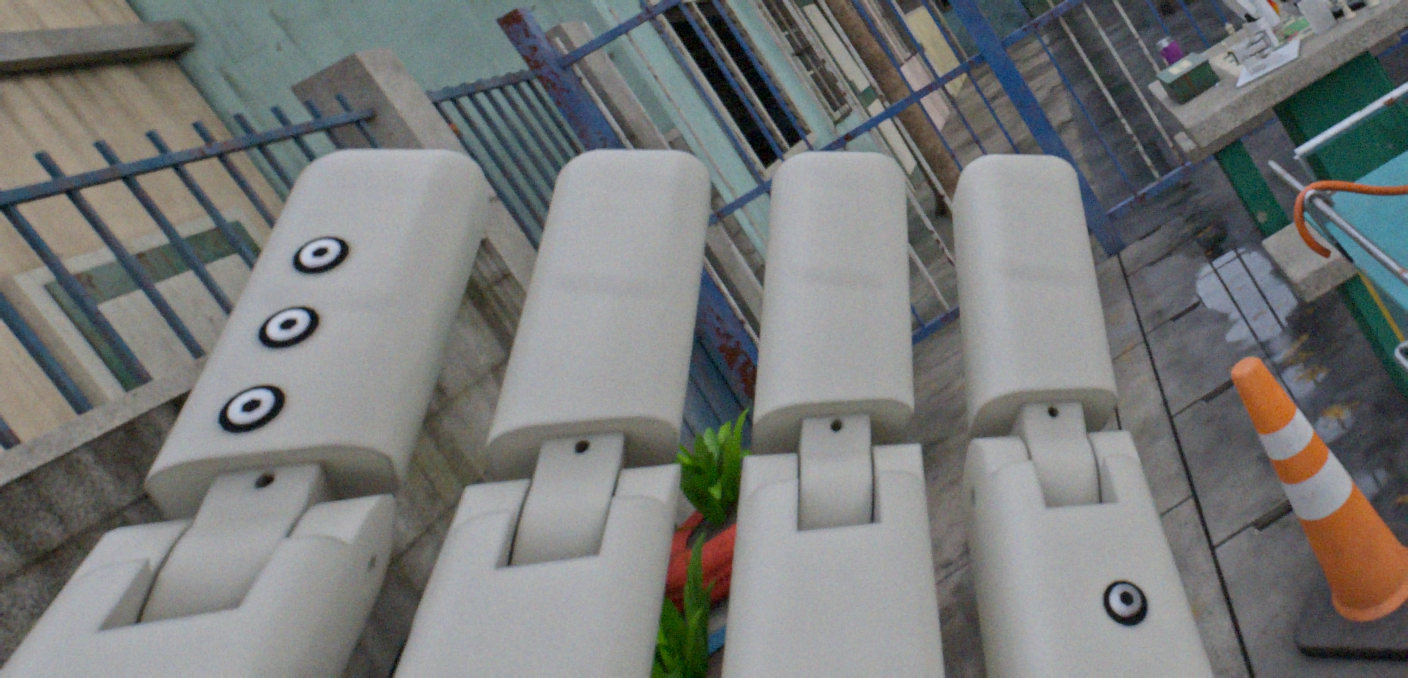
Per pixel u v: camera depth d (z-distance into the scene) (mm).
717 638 2954
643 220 104
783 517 87
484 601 78
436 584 80
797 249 106
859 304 103
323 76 3473
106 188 4589
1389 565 1895
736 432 3501
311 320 92
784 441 100
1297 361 2843
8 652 1929
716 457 3471
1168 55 3361
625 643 77
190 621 76
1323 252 858
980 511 96
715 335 4446
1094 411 107
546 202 4086
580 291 98
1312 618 1958
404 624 2539
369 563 87
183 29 5223
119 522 2155
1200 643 84
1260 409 1899
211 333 4514
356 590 84
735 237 5284
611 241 102
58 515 2082
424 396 96
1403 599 1881
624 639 77
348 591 82
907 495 91
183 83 5213
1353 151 2958
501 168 3964
